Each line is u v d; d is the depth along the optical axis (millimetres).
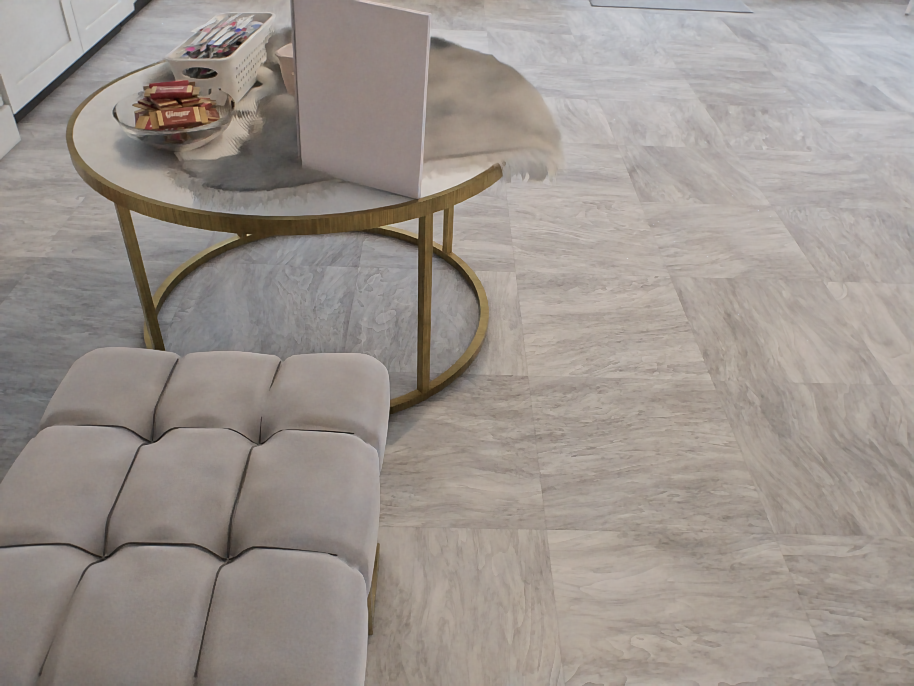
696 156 2656
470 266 2043
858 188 2514
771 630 1235
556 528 1376
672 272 2063
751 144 2757
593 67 3336
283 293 1909
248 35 1639
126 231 1418
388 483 1441
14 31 2482
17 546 781
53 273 1933
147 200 1234
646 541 1362
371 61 1163
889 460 1546
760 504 1441
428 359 1563
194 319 1810
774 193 2459
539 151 1442
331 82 1208
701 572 1316
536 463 1498
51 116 2684
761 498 1452
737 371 1746
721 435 1581
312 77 1216
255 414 943
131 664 679
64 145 2508
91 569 763
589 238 2185
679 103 3044
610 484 1463
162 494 823
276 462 869
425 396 1621
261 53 1632
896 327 1909
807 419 1630
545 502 1422
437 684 1141
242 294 1898
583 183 2456
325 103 1234
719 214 2332
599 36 3692
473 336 1805
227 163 1275
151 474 843
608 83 3187
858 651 1213
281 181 1268
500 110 1477
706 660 1190
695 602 1269
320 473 856
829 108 3072
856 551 1365
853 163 2667
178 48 1512
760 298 1983
